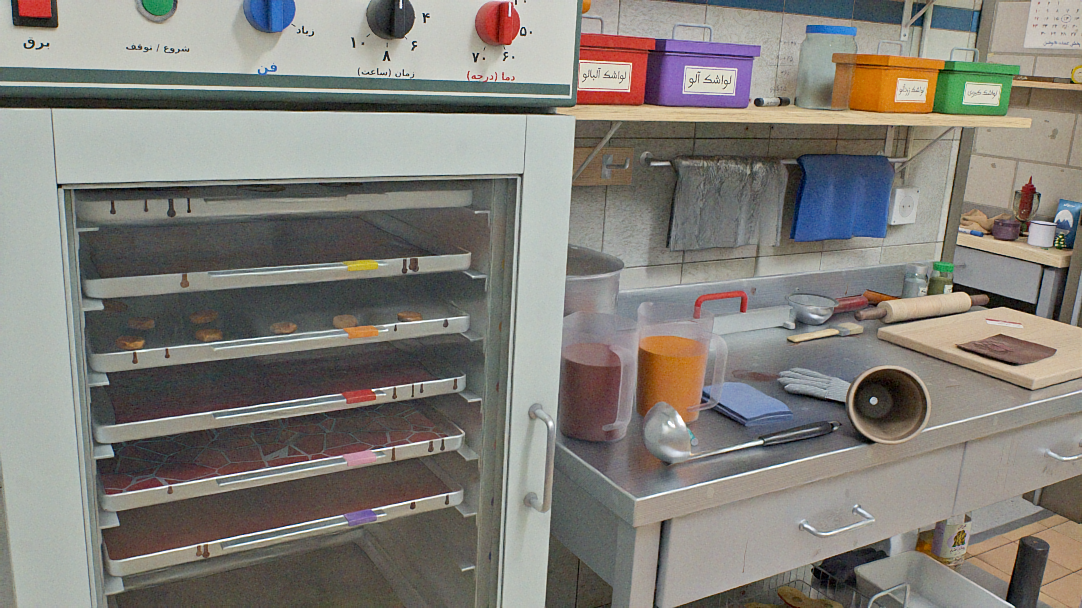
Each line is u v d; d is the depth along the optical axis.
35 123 0.729
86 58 0.735
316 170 0.853
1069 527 3.002
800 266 2.053
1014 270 3.184
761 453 1.275
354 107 0.898
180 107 0.818
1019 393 1.575
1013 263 3.185
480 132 0.928
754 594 1.948
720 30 1.781
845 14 1.935
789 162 1.881
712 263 1.918
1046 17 3.450
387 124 0.877
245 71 0.800
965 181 2.269
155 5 0.746
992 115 1.971
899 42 1.860
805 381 1.523
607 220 1.756
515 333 1.010
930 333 1.832
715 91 1.575
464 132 0.919
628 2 1.661
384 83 0.865
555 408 1.062
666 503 1.150
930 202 2.227
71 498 0.814
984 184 3.739
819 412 1.439
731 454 1.267
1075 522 3.038
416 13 0.864
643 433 1.201
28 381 0.773
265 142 0.824
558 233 1.005
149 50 0.757
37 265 0.755
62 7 0.718
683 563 1.211
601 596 1.995
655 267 1.844
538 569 1.109
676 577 1.211
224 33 0.783
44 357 0.775
